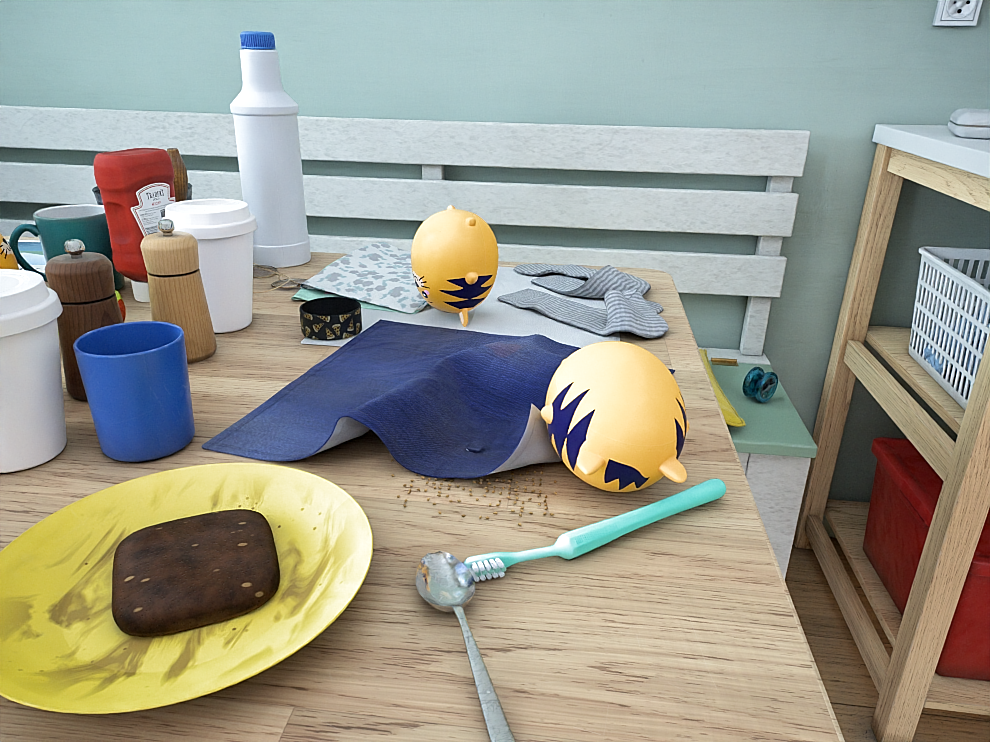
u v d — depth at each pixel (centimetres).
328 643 37.2
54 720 32.9
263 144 93.2
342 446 55.5
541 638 37.8
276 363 69.8
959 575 104.6
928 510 118.6
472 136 138.7
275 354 71.8
